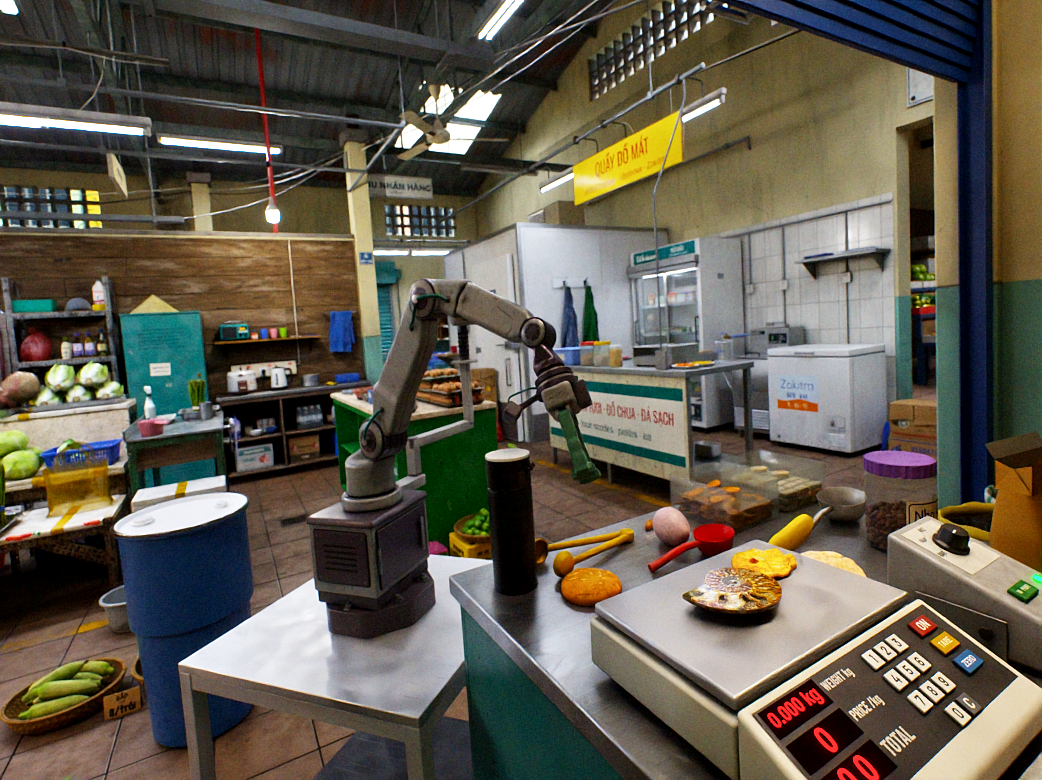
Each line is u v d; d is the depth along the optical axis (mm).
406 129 9423
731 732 444
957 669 505
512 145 10451
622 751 509
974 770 421
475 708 879
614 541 947
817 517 957
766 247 5851
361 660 979
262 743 1790
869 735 434
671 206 7006
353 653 1003
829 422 4681
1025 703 482
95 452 3459
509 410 831
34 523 2851
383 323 11099
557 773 652
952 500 2168
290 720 1890
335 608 1078
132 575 1713
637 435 4030
